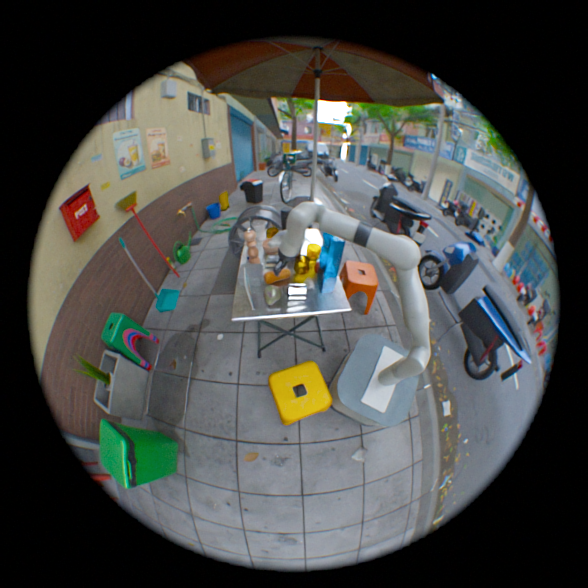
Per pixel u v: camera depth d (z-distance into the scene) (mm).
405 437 701
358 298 1445
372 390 691
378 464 613
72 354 312
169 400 847
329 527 303
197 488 457
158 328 1212
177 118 798
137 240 1073
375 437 745
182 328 1230
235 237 1447
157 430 674
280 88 688
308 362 775
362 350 838
